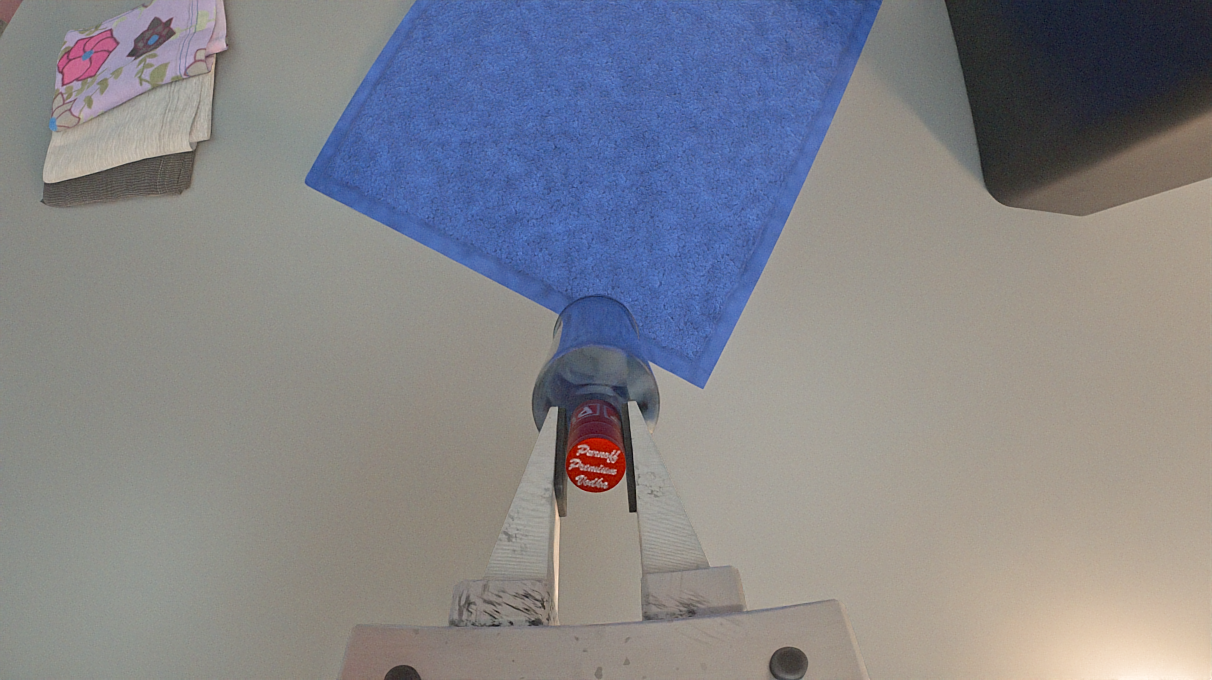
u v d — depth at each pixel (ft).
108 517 1.183
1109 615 1.149
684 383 1.173
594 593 1.168
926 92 1.179
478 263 1.168
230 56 1.200
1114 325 1.163
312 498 1.177
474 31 1.178
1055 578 1.154
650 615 0.344
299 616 1.173
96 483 1.185
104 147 1.106
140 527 1.181
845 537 1.164
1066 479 1.158
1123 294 1.164
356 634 0.304
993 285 1.169
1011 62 0.977
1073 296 1.166
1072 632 1.150
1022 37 0.920
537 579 0.373
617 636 0.300
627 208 1.167
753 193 1.165
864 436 1.167
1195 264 1.162
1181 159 0.723
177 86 1.136
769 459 1.169
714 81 1.170
